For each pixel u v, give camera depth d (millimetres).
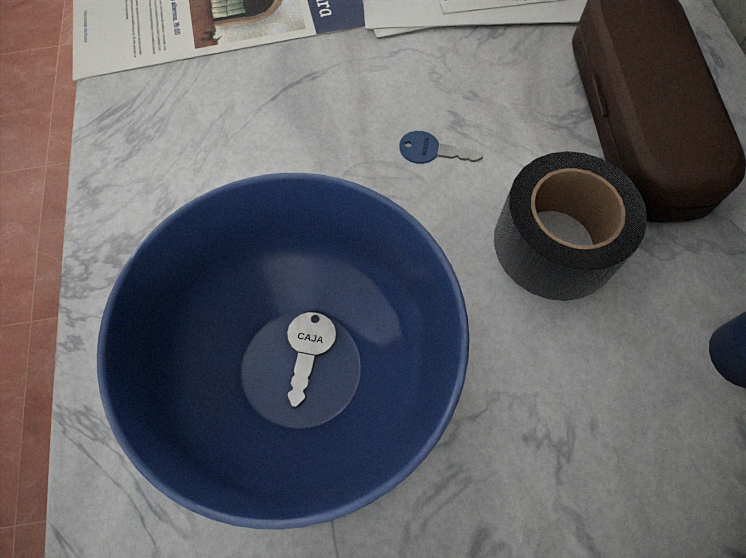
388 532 255
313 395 274
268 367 280
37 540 975
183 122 353
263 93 363
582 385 283
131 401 224
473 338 293
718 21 390
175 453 227
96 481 264
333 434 261
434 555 251
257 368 280
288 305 291
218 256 273
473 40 382
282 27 386
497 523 256
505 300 302
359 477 229
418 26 382
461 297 228
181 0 398
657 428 273
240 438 257
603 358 288
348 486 223
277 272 288
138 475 265
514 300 302
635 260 312
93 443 272
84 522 257
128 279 235
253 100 360
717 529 254
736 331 269
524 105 358
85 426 275
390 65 372
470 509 259
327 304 290
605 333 294
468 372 286
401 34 384
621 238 272
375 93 362
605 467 266
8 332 1138
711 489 261
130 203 329
